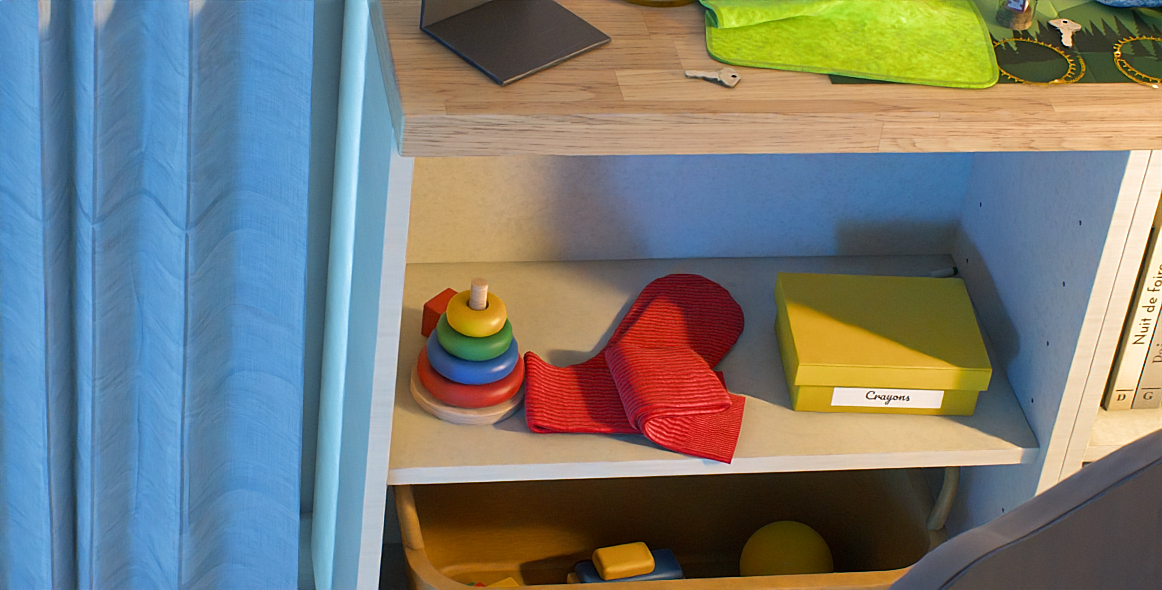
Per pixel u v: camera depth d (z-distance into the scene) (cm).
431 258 243.0
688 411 227.0
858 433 230.2
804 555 254.6
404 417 225.5
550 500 258.1
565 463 223.1
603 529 261.1
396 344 210.7
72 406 233.0
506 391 225.4
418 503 252.9
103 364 224.4
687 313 239.5
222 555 243.6
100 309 220.7
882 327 233.1
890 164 245.4
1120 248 217.4
